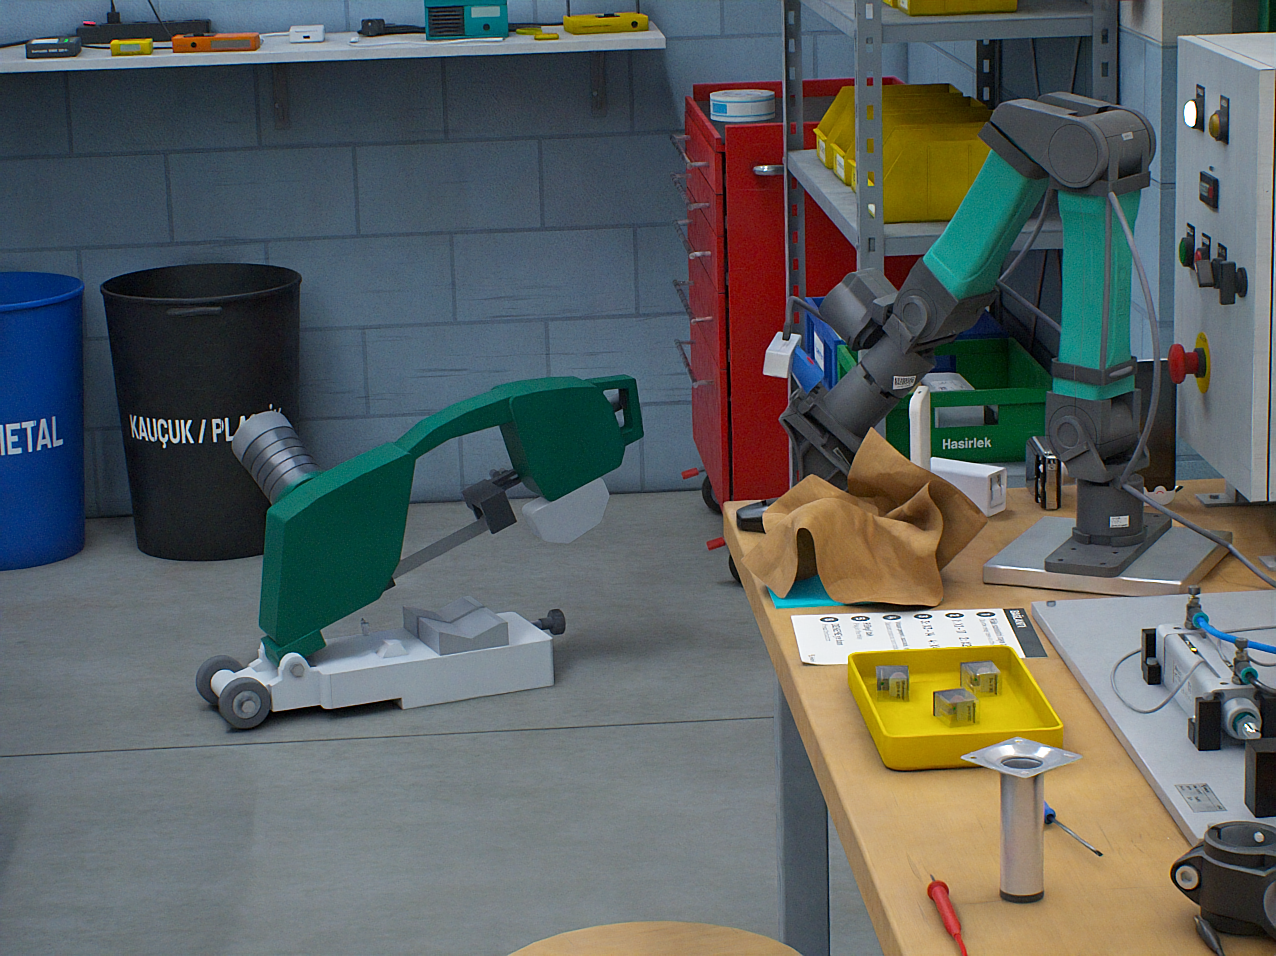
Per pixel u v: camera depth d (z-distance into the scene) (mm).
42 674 5599
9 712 5387
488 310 6659
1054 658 2610
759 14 6547
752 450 5897
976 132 4839
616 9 6523
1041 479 3084
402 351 6667
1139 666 2542
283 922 4402
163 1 6451
